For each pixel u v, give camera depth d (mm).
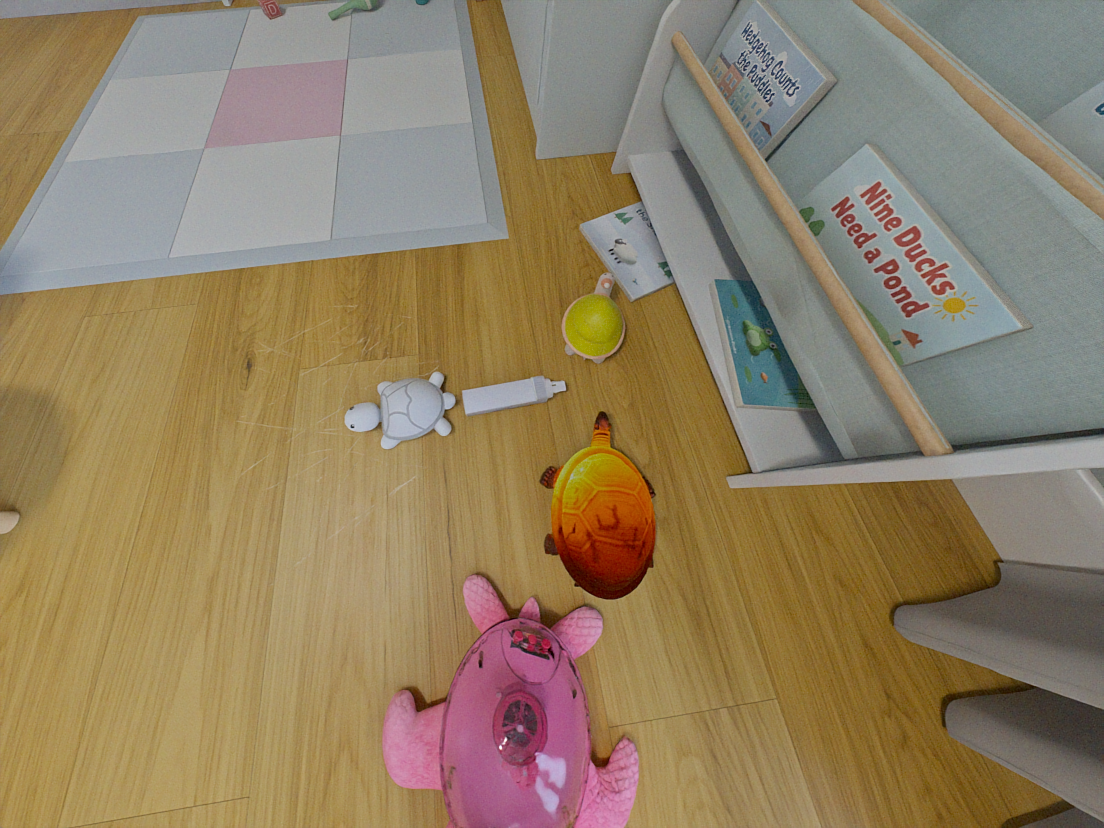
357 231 681
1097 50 267
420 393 502
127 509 487
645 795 366
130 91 883
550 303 617
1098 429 320
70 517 484
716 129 478
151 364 578
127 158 779
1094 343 238
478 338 590
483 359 574
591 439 518
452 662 414
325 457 513
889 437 315
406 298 625
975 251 289
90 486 501
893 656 410
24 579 454
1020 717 349
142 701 403
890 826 355
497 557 457
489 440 520
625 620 428
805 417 484
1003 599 398
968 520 468
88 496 495
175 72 914
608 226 670
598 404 540
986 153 279
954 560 449
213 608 439
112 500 492
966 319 285
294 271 653
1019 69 303
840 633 420
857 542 459
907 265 319
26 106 875
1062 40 281
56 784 376
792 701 395
